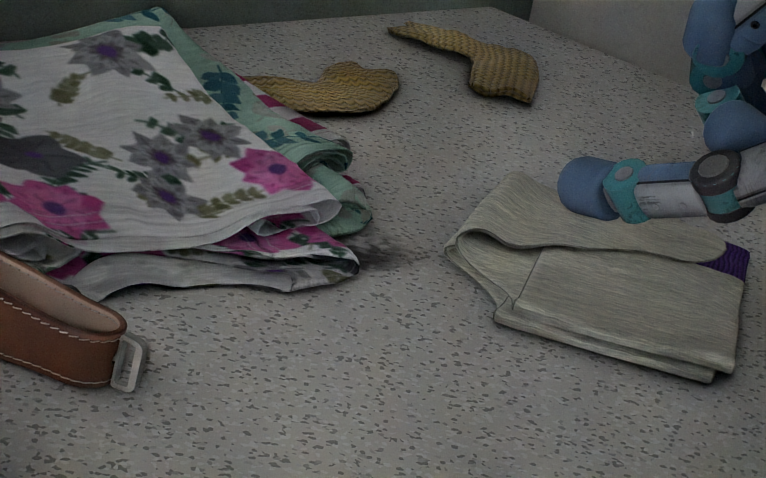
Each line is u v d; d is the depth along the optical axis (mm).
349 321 742
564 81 1139
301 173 831
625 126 1072
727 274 857
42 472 588
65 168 778
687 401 729
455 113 1034
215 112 870
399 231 846
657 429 700
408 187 905
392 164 932
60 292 663
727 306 816
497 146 992
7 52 867
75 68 859
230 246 777
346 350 716
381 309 759
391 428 661
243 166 831
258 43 1094
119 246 744
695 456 685
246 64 1049
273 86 997
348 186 842
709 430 708
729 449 696
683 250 866
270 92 977
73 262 732
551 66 1167
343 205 837
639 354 748
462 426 673
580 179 530
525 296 775
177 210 789
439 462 644
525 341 755
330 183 844
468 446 659
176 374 670
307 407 664
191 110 862
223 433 634
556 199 898
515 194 869
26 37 1040
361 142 956
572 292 791
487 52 1144
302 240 795
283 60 1070
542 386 718
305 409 663
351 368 701
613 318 772
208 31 1098
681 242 876
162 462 608
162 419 636
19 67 849
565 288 794
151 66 882
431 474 634
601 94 1127
